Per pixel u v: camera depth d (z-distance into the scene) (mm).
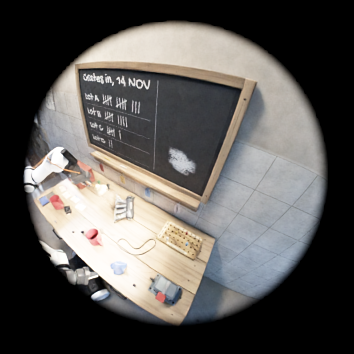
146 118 706
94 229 816
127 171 951
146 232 947
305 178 501
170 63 532
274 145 508
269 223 699
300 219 595
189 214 989
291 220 624
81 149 1294
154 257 822
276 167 544
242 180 654
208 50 446
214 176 682
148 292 665
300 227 614
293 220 618
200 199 813
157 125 697
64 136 1358
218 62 454
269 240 757
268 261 853
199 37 431
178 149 711
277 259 803
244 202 712
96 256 763
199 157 676
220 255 1082
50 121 1382
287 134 465
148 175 932
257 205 682
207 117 559
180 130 649
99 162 1237
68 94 961
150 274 741
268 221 696
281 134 476
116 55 614
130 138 840
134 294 645
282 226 667
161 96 604
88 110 900
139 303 613
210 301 1259
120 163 1012
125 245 852
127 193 1201
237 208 754
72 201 1036
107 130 908
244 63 418
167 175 853
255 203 682
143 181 885
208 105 532
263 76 411
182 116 608
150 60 560
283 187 569
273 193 607
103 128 919
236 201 734
